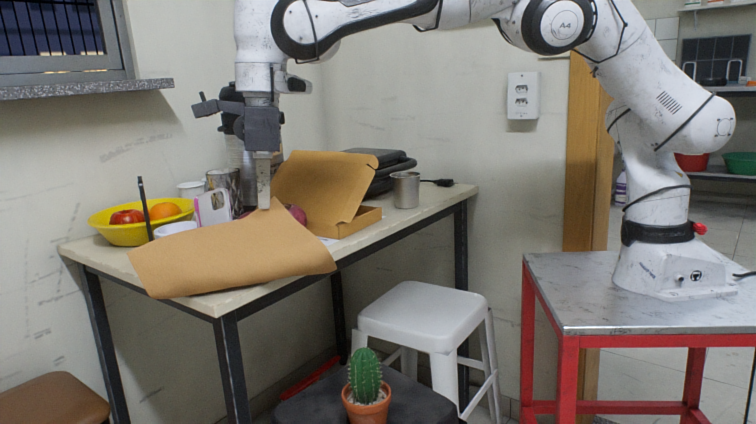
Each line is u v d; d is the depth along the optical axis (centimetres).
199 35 137.6
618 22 84.4
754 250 281.1
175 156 136.3
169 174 135.6
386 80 159.7
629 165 100.5
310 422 97.1
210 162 145.0
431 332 127.0
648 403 133.6
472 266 157.1
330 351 195.9
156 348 138.7
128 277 95.8
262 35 82.8
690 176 349.5
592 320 92.5
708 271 99.3
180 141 137.0
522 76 129.3
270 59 84.0
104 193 122.9
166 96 132.3
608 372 181.5
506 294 152.1
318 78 174.6
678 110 87.6
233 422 89.8
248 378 165.9
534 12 78.9
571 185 131.0
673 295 99.0
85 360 124.1
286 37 75.1
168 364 142.2
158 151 132.4
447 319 132.9
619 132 101.8
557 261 120.3
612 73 89.5
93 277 117.6
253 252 85.2
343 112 173.8
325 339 194.0
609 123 105.0
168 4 129.8
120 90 113.2
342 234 107.0
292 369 181.7
